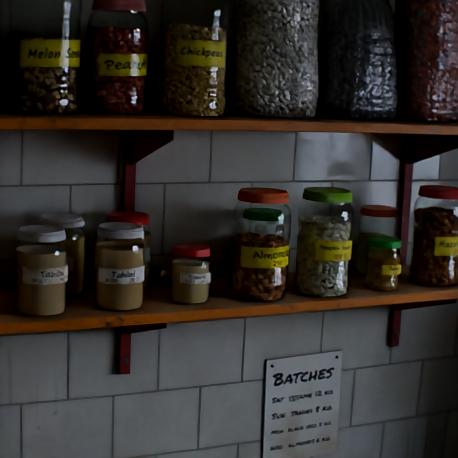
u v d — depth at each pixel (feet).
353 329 7.403
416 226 6.844
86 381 6.541
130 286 5.711
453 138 6.811
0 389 6.289
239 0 6.041
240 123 5.740
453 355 7.896
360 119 6.337
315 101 6.183
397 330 7.530
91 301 5.926
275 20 5.981
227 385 7.015
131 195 6.402
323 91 6.341
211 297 6.171
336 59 6.275
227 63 6.251
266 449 7.236
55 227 5.645
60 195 6.243
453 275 6.754
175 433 6.903
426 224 6.683
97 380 6.574
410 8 6.472
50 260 5.463
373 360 7.539
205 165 6.643
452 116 6.651
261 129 5.806
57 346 6.411
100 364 6.564
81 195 6.304
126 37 5.636
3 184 6.071
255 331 7.036
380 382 7.608
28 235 5.441
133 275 5.702
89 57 6.165
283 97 6.056
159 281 6.549
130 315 5.657
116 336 6.579
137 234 5.698
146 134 6.077
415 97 6.538
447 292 6.633
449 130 6.404
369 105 6.316
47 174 6.183
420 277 6.748
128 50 5.667
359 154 7.155
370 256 6.596
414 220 7.474
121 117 5.504
